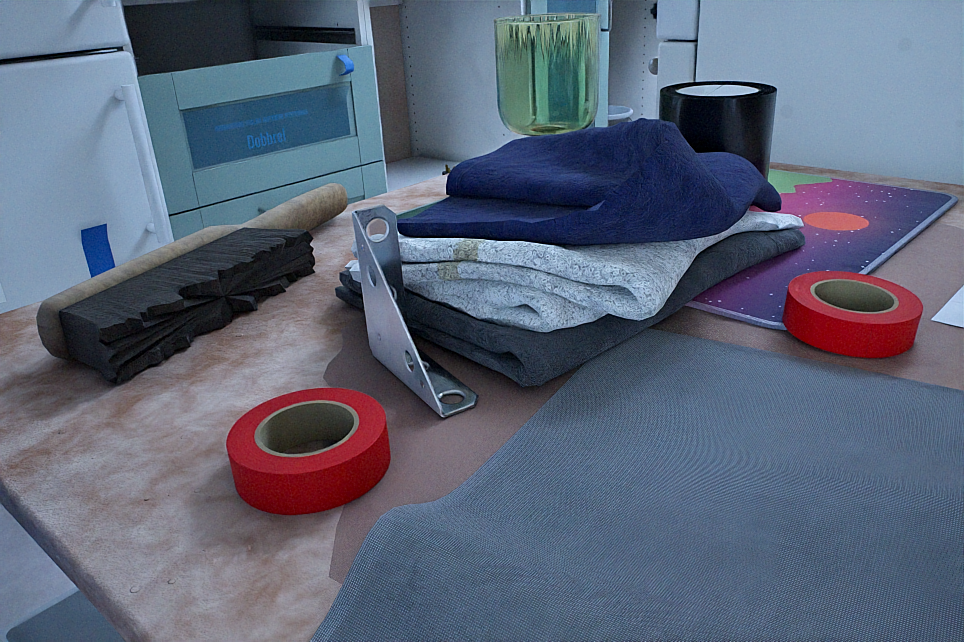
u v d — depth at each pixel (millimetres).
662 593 244
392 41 2656
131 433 356
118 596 262
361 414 324
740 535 271
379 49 2625
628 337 409
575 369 389
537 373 363
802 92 822
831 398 351
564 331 387
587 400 360
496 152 506
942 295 448
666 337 415
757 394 358
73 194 1411
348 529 287
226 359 420
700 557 263
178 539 287
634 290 365
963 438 317
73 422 368
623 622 225
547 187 448
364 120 1947
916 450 311
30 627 913
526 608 227
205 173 1679
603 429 337
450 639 225
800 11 796
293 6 2047
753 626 233
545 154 489
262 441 318
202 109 1642
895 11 737
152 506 306
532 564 246
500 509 289
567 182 446
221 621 250
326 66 1829
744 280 475
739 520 276
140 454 340
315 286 511
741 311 435
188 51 2104
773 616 237
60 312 407
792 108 835
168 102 1583
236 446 307
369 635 233
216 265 461
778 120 849
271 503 296
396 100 2733
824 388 359
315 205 602
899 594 242
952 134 738
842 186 648
